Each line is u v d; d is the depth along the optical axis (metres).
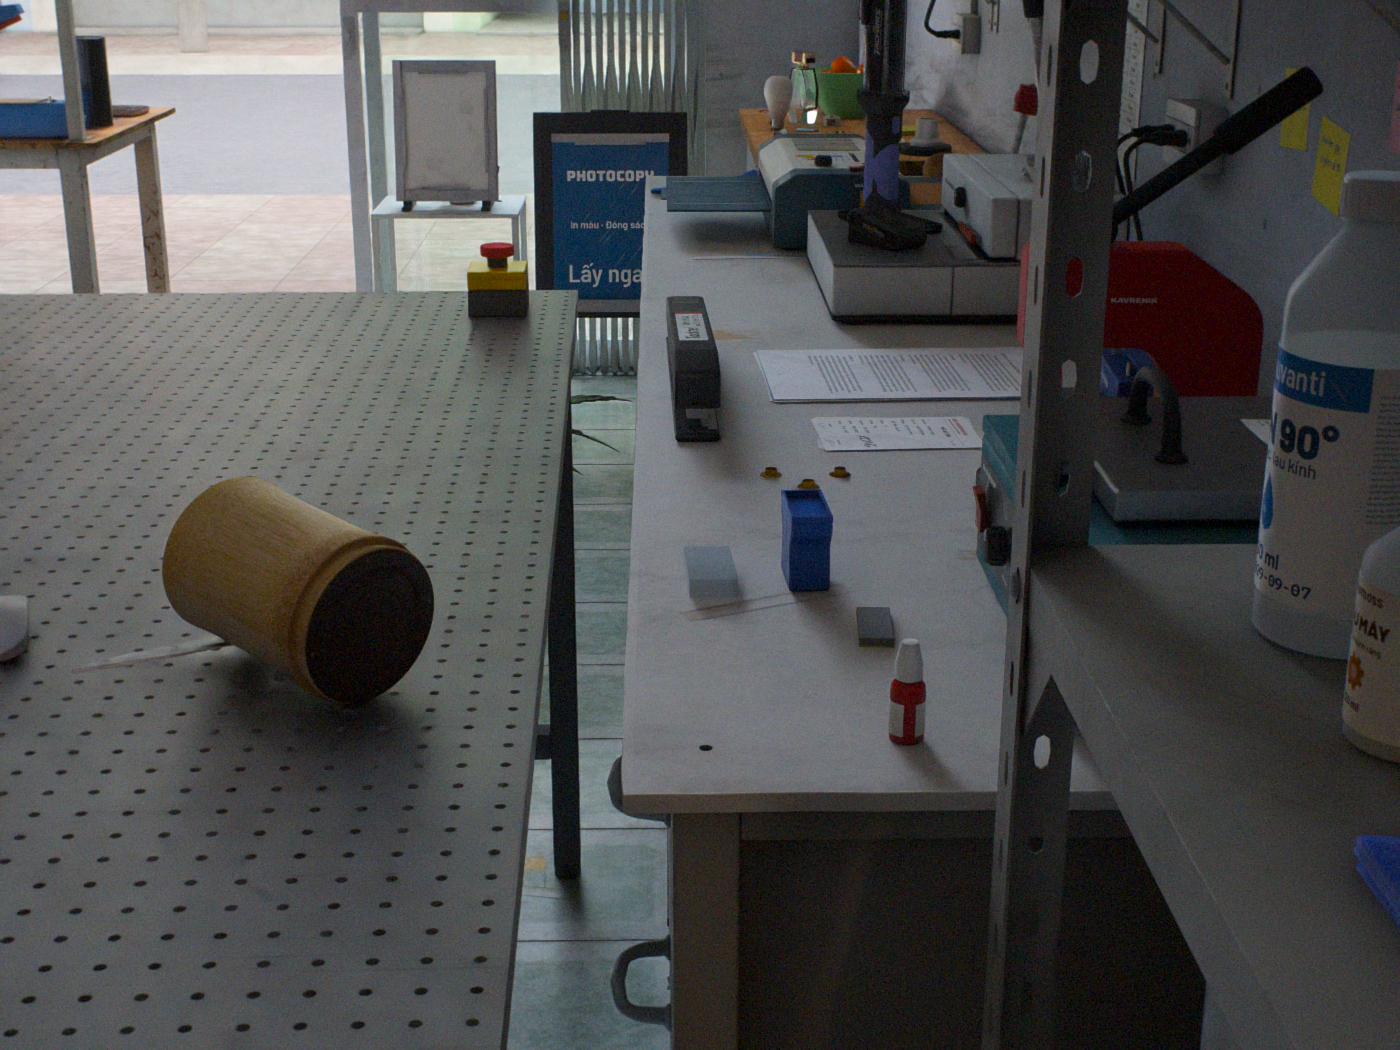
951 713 1.134
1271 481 0.785
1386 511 0.756
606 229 4.726
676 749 1.086
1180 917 0.634
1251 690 0.752
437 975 0.843
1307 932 0.576
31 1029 0.802
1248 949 0.567
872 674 1.190
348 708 1.119
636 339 5.109
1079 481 0.910
